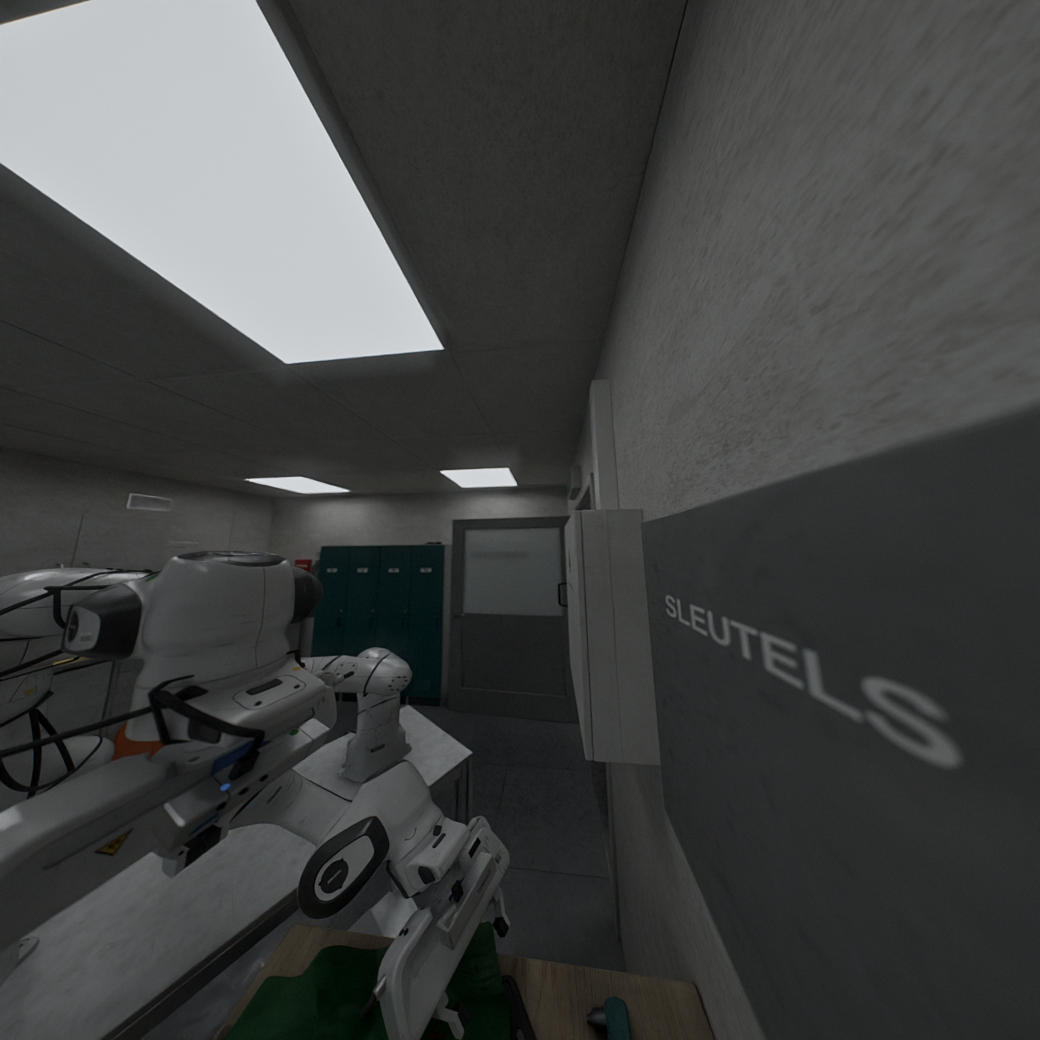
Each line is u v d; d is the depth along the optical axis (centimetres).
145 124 39.4
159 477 222.5
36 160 42.9
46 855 14.7
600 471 71.8
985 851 5.8
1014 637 5.4
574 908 93.5
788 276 19.7
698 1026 33.5
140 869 50.1
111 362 89.5
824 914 9.5
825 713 9.2
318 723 24.3
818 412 17.8
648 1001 35.4
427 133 41.1
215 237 53.6
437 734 86.0
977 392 11.2
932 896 6.7
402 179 46.1
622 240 55.6
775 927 11.7
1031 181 9.8
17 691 38.1
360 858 36.8
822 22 16.8
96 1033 33.0
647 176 44.6
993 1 10.5
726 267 26.2
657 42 33.9
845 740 8.6
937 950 6.6
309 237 53.7
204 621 20.0
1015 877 5.5
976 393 11.2
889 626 7.4
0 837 14.2
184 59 34.2
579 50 34.4
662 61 35.2
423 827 41.0
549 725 191.0
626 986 36.6
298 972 38.1
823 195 17.0
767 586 11.5
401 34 33.2
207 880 48.3
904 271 13.4
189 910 44.3
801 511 9.9
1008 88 10.2
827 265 16.9
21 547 147.7
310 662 65.9
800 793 10.3
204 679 19.6
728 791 14.7
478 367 93.7
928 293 12.5
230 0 30.6
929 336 12.6
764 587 11.7
